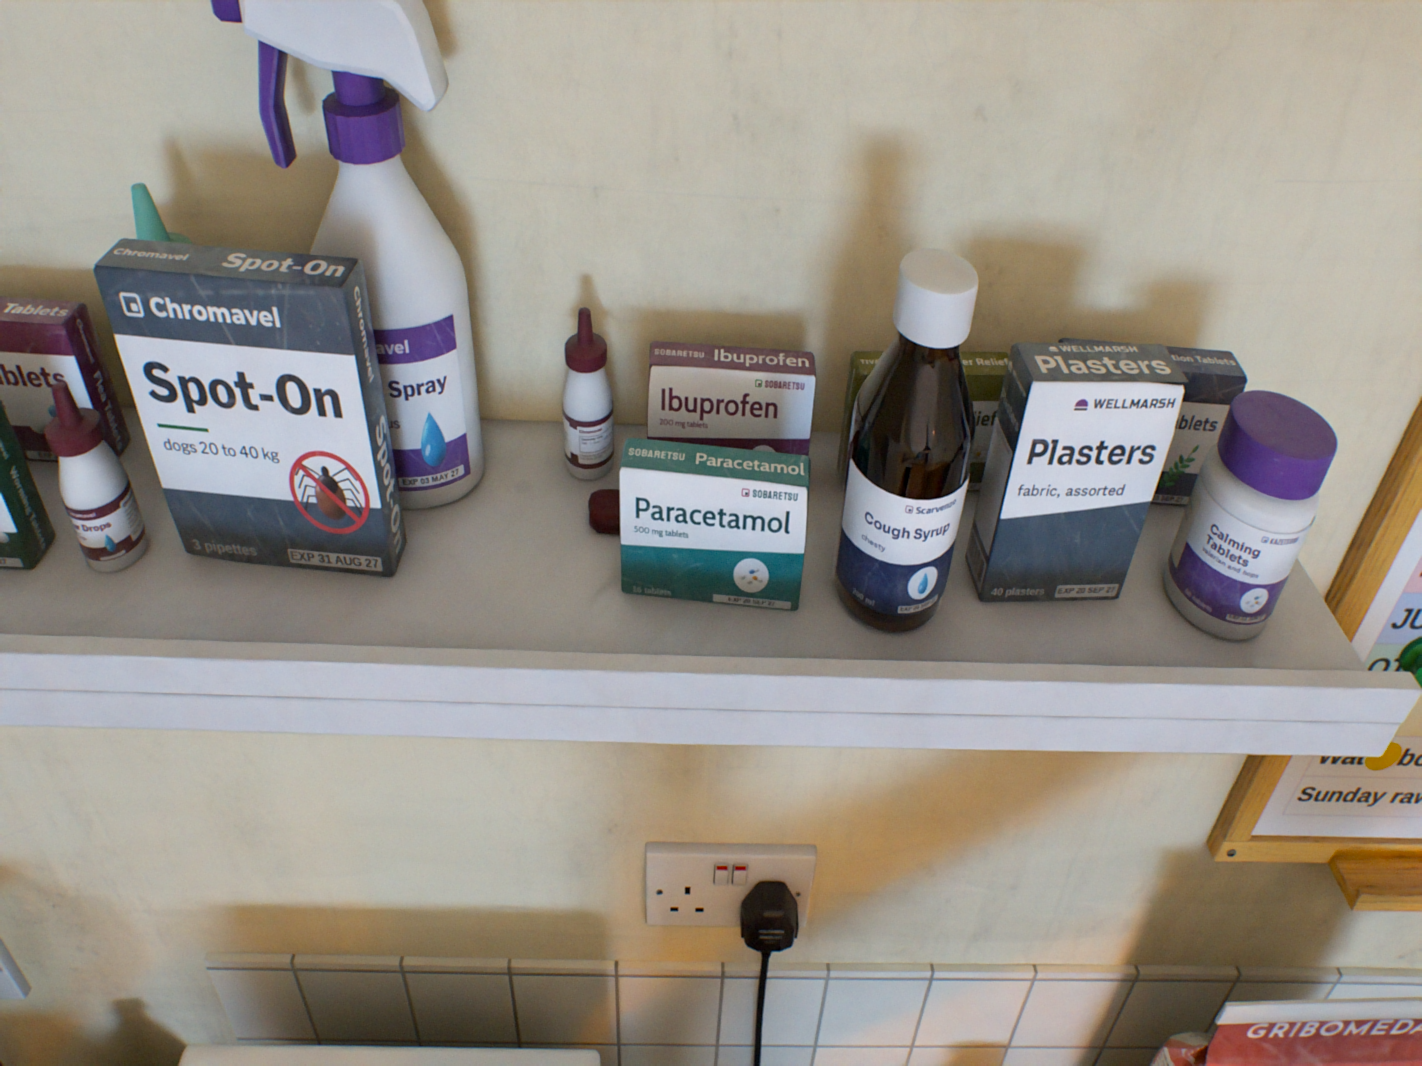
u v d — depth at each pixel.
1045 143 0.480
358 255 0.430
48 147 0.472
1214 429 0.506
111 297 0.394
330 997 0.859
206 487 0.442
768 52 0.456
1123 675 0.420
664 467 0.429
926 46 0.455
